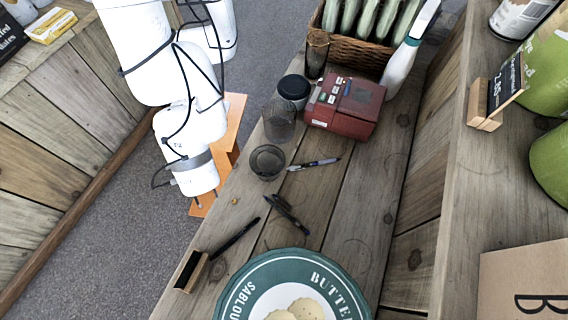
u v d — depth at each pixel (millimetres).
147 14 314
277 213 582
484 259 269
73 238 1193
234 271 527
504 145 342
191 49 370
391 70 636
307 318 296
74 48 987
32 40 896
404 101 729
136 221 1227
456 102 398
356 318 296
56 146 1045
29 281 1101
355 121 603
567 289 180
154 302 1068
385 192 603
